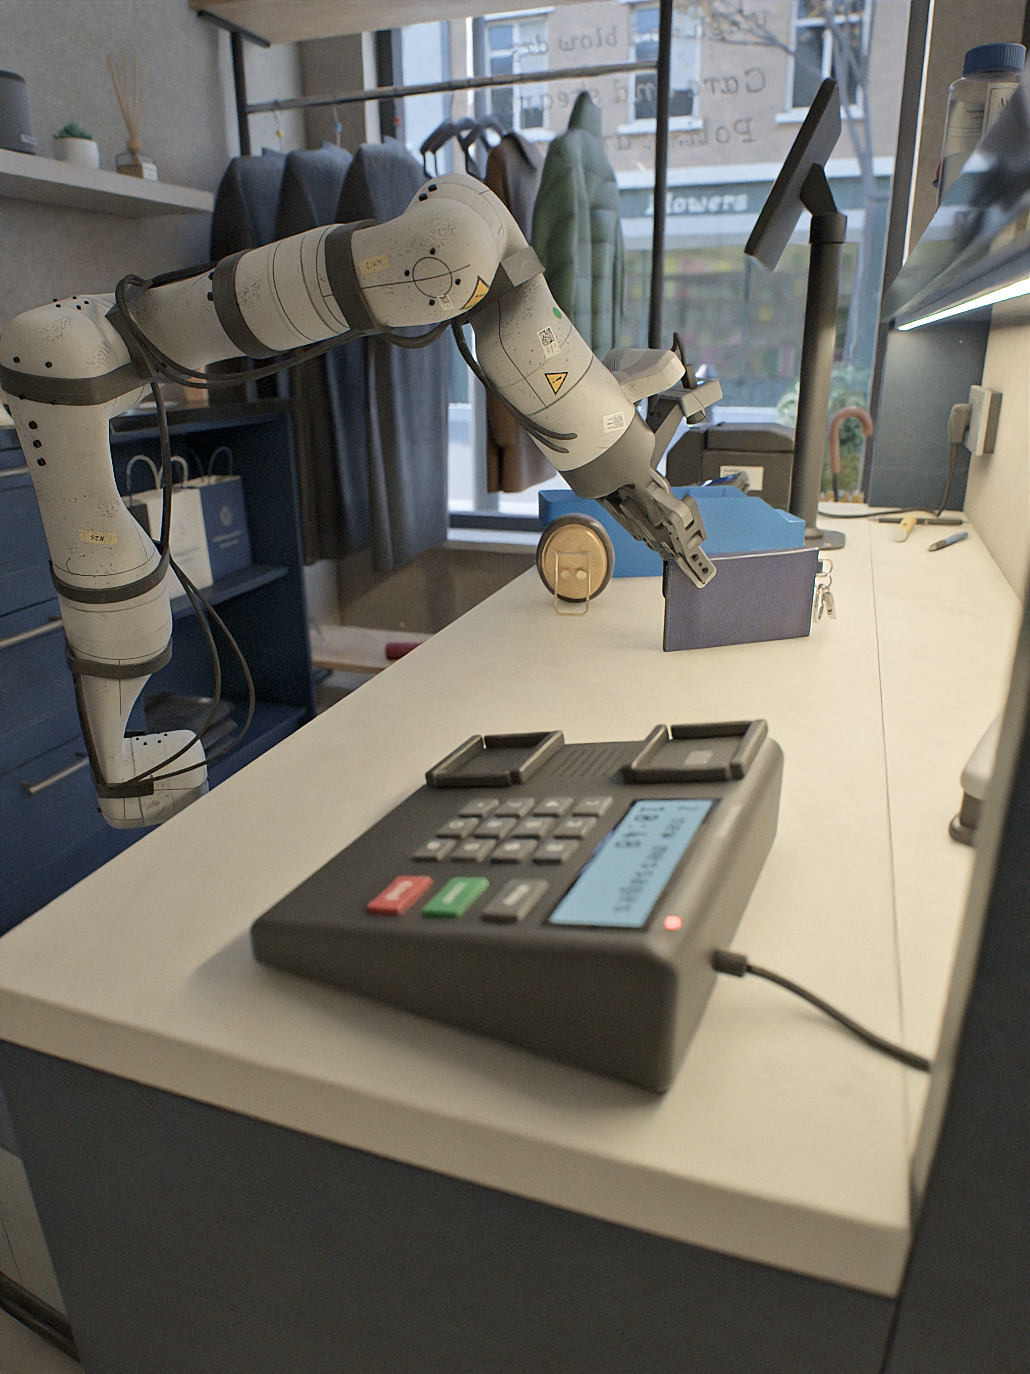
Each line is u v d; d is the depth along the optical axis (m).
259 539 2.309
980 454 1.201
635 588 0.998
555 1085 0.329
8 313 1.776
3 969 0.392
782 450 1.342
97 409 0.682
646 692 0.701
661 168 2.022
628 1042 0.315
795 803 0.530
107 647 0.799
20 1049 0.391
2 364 0.674
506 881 0.369
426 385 2.462
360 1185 0.346
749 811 0.399
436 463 2.563
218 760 2.124
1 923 1.532
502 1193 0.322
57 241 1.865
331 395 2.308
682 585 0.773
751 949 0.402
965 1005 0.241
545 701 0.685
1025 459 0.984
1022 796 0.218
